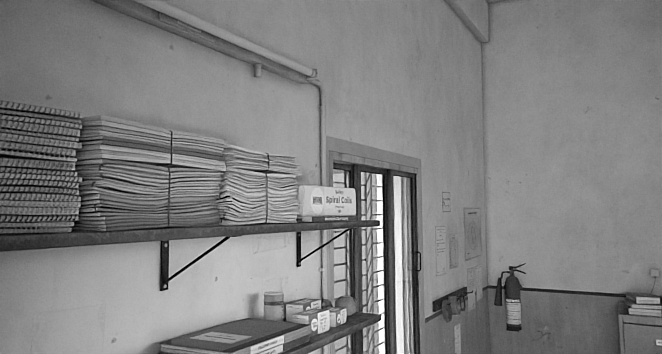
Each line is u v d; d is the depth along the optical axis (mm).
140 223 974
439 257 3336
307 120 2002
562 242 4191
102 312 1198
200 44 1508
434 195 3302
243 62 1676
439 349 3259
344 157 2247
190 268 1439
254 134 1710
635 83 4027
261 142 1742
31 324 1061
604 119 4105
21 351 1043
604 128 4102
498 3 4521
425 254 3111
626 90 4050
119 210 951
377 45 2611
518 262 4332
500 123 4456
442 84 3537
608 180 4070
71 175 882
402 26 2922
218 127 1560
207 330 1429
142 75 1322
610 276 4031
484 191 4469
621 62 4077
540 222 4272
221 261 1549
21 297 1046
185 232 1056
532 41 4377
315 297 2003
